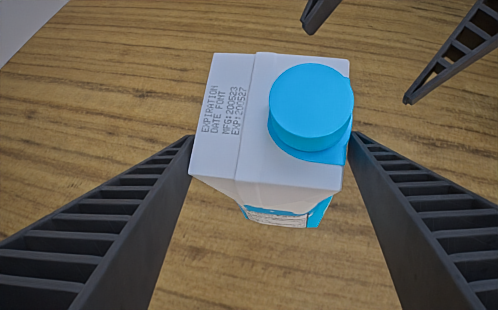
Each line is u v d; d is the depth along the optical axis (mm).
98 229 85
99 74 611
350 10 690
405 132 494
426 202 87
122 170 481
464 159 460
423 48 609
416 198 88
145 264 87
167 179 109
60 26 727
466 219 79
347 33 642
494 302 56
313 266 388
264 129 135
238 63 147
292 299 367
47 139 525
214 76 147
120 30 693
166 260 401
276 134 133
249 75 145
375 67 581
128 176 110
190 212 437
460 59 120
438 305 63
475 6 116
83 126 536
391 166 112
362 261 387
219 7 718
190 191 455
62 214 87
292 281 379
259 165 131
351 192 441
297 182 127
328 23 664
